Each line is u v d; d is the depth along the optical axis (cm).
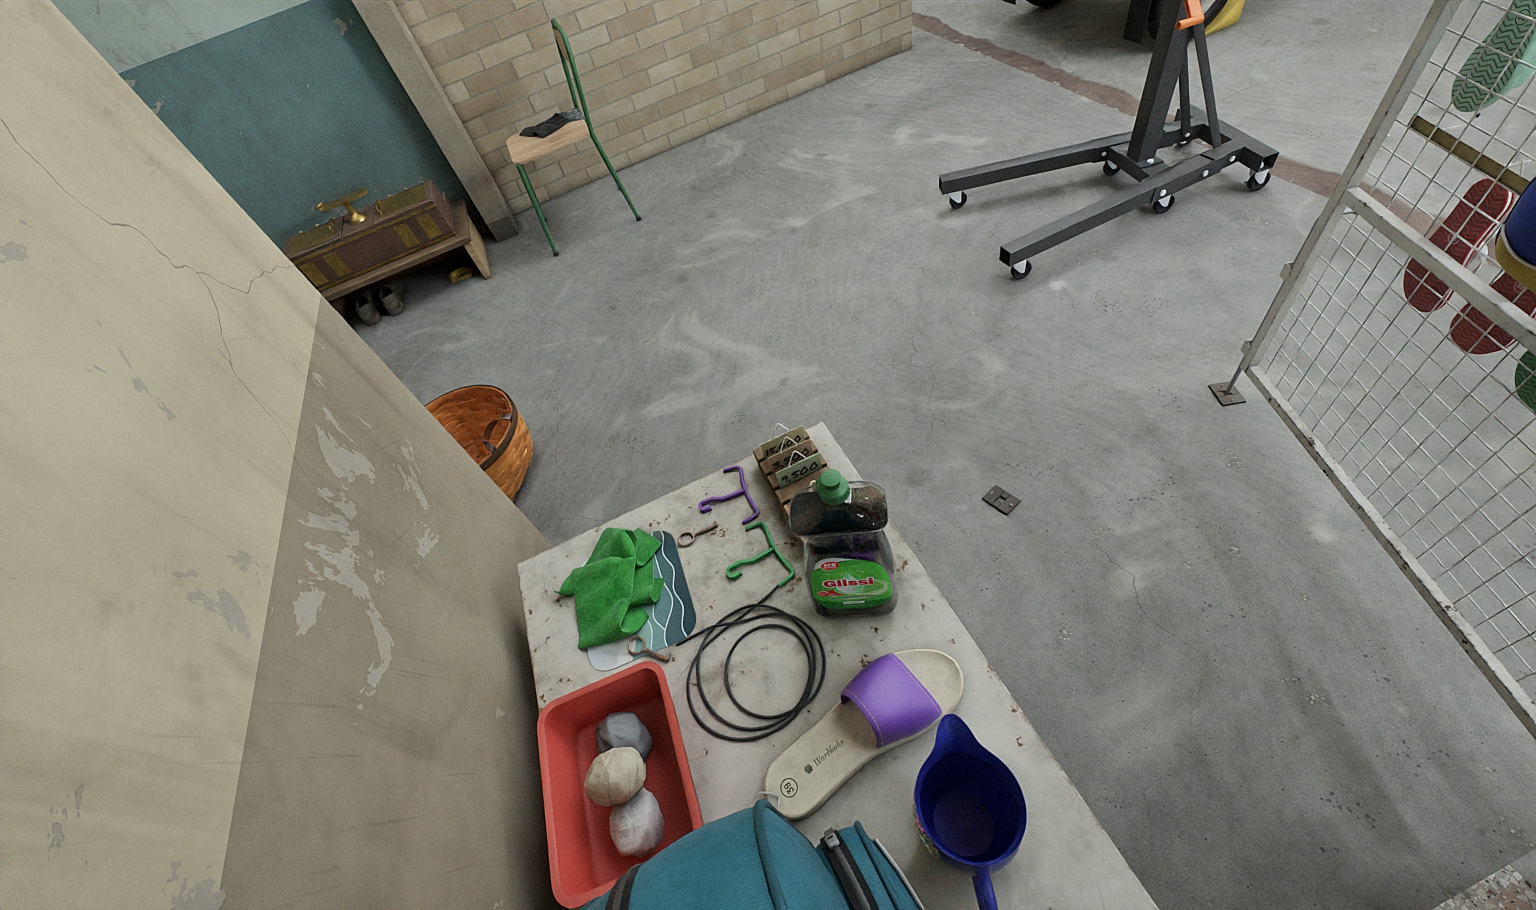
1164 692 133.2
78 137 54.6
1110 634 142.8
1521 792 111.2
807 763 69.1
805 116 343.0
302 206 298.2
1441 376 163.9
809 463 90.3
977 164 275.4
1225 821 117.8
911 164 287.6
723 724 75.6
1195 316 194.8
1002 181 247.3
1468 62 103.2
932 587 80.4
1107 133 267.7
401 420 92.1
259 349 66.3
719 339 240.1
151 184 61.3
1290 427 150.9
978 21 369.9
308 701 51.4
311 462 66.3
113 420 45.5
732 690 77.9
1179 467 164.5
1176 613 142.4
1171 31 194.3
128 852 34.4
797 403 209.9
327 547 62.6
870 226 264.3
